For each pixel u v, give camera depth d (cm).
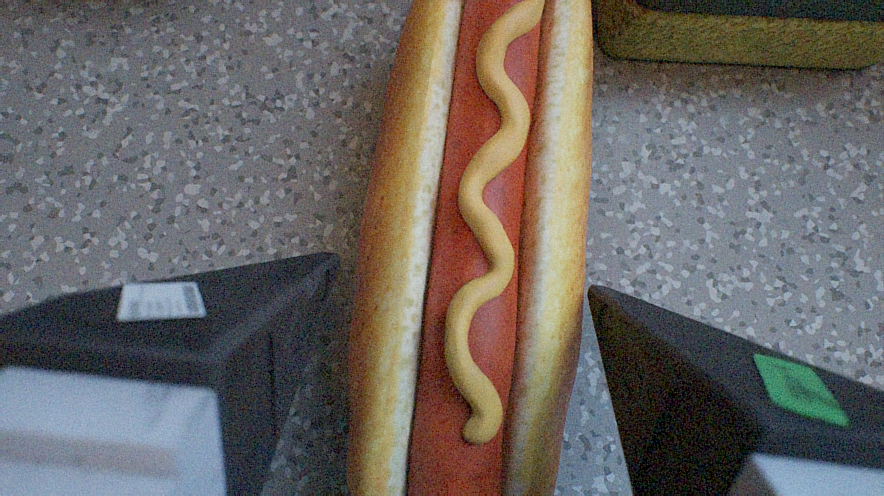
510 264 9.5
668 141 15.3
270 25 15.5
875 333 14.5
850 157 15.4
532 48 10.6
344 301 14.1
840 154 15.4
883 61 16.0
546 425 9.7
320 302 9.8
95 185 14.4
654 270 14.5
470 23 10.8
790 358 7.3
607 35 14.9
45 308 5.6
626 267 14.5
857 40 14.2
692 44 14.6
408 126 10.6
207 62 15.2
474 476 8.8
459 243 9.8
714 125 15.4
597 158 15.1
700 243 14.7
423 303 10.3
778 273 14.7
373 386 9.6
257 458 6.8
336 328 13.9
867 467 5.2
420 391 9.6
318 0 15.7
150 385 5.1
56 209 14.2
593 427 13.7
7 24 15.1
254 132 14.8
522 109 10.0
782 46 14.6
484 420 8.7
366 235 11.0
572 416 13.7
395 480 9.3
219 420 5.4
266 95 15.1
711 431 5.9
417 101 10.5
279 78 15.2
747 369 6.5
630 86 15.5
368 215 11.1
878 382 14.2
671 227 14.8
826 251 14.8
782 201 15.1
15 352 5.1
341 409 13.6
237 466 6.0
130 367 5.1
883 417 5.5
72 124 14.7
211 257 14.1
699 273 14.6
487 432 8.7
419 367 10.1
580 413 13.8
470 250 9.7
